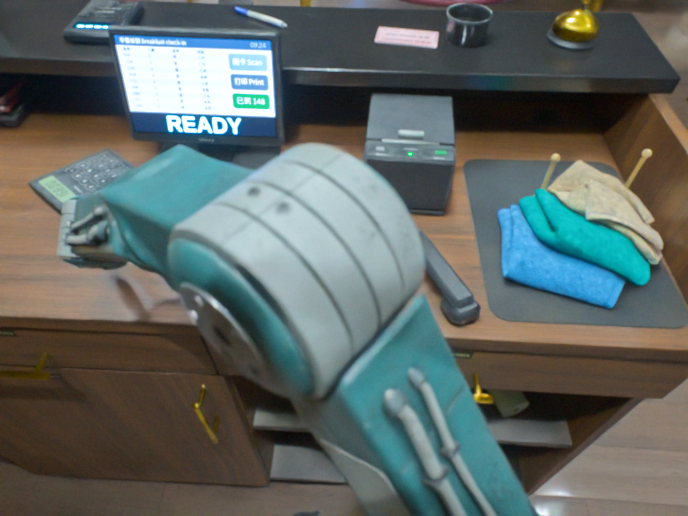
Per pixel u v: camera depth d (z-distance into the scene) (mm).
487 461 259
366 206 200
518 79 796
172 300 690
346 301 188
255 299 174
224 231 182
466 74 794
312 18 924
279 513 1338
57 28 888
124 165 868
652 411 1532
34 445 1127
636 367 693
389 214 204
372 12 941
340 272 187
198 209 234
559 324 665
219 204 203
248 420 999
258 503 1354
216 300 186
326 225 191
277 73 740
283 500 1359
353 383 201
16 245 757
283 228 184
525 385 758
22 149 914
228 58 730
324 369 188
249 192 197
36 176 864
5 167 879
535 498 1366
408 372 222
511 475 272
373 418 209
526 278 685
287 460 1335
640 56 827
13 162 889
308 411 251
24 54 825
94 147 919
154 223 248
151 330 681
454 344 665
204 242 186
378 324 213
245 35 714
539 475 1193
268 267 175
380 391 211
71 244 417
